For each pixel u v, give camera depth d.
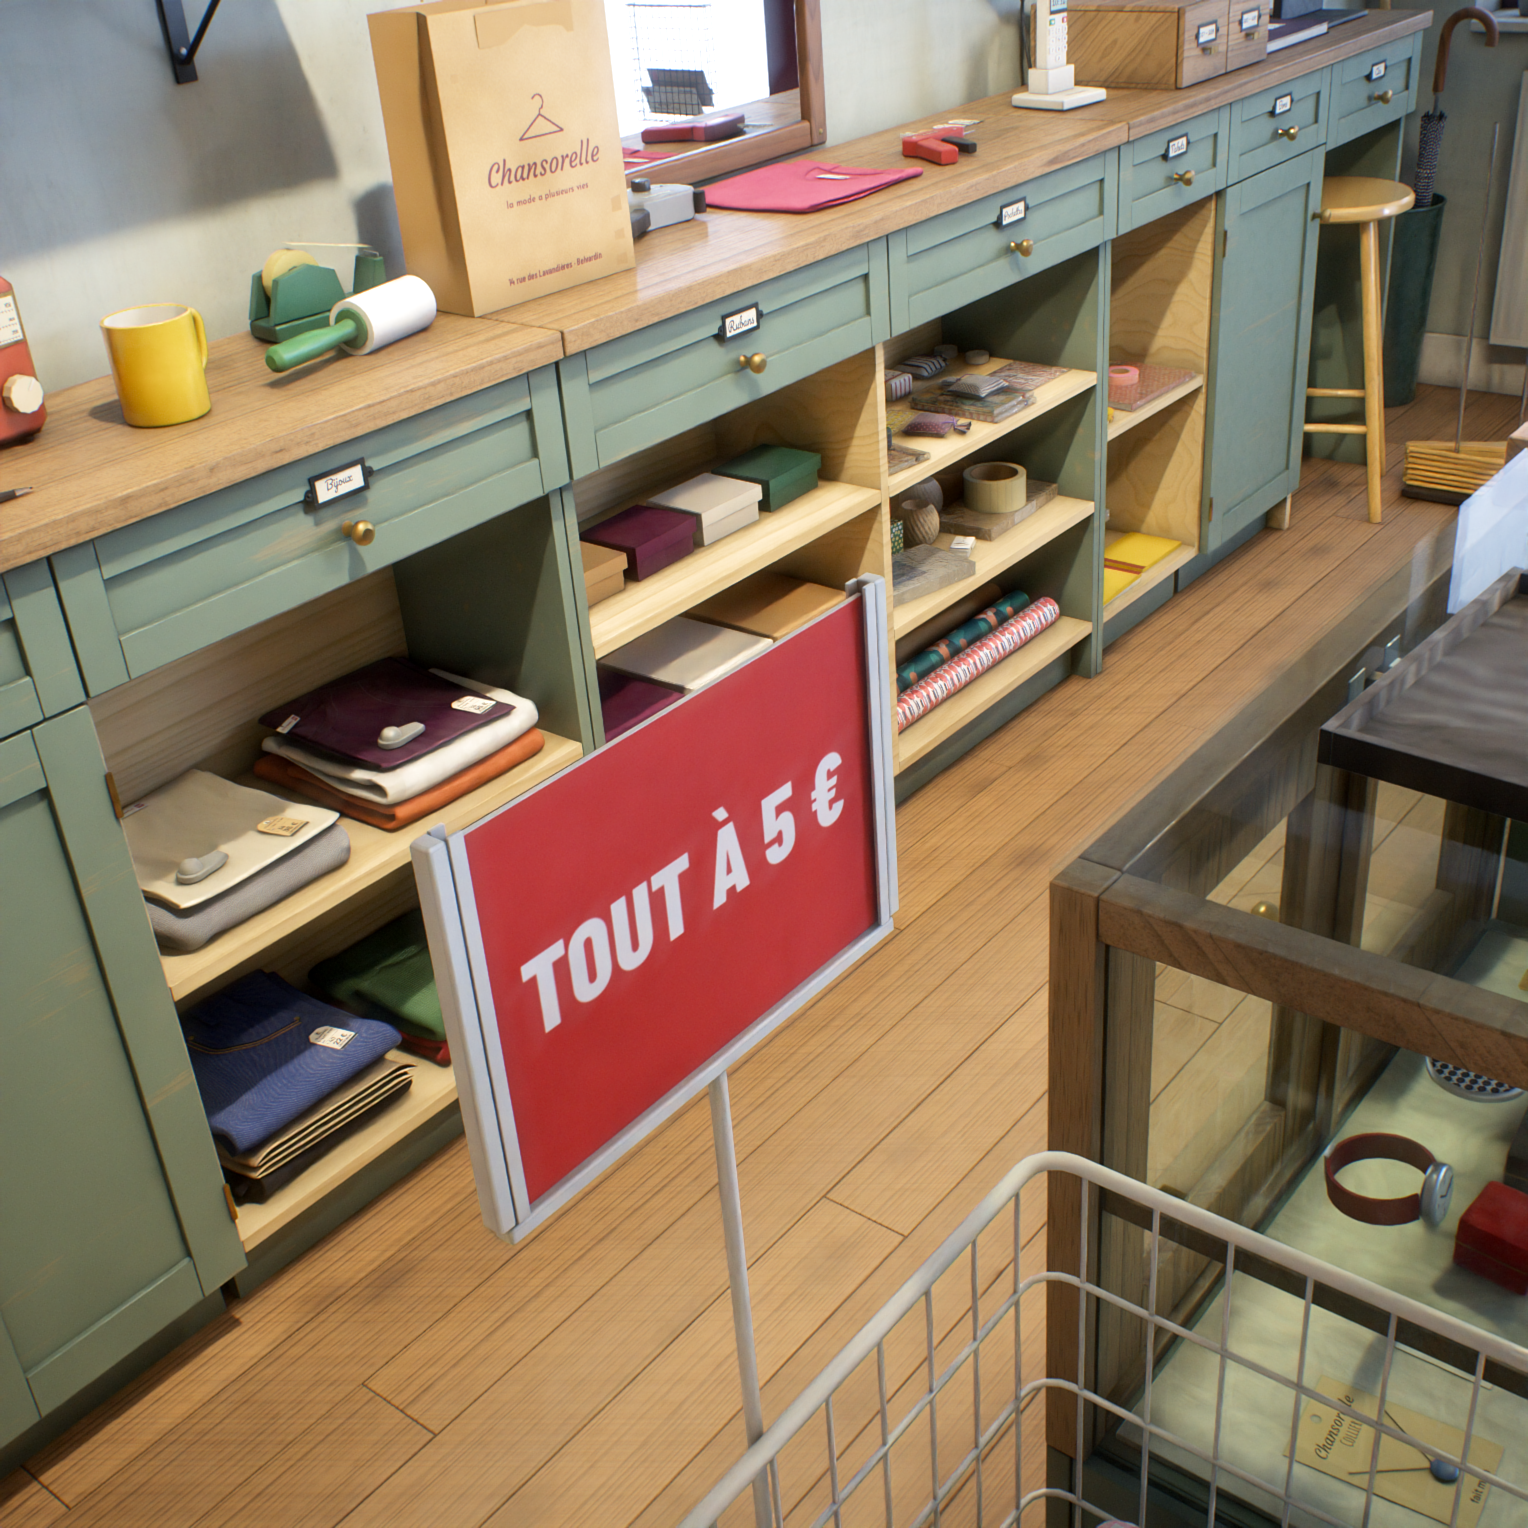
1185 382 3.102
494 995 0.566
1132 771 2.807
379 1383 1.828
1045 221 2.571
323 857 1.854
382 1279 1.956
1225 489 3.301
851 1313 1.865
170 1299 1.786
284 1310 1.925
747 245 2.121
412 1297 1.929
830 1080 2.199
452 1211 2.042
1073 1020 0.929
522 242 1.930
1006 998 2.318
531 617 2.050
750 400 2.140
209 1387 1.838
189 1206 1.774
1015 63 3.035
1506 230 3.998
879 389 2.377
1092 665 3.085
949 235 2.378
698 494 2.339
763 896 0.671
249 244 1.961
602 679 2.339
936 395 2.726
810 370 2.217
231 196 1.929
